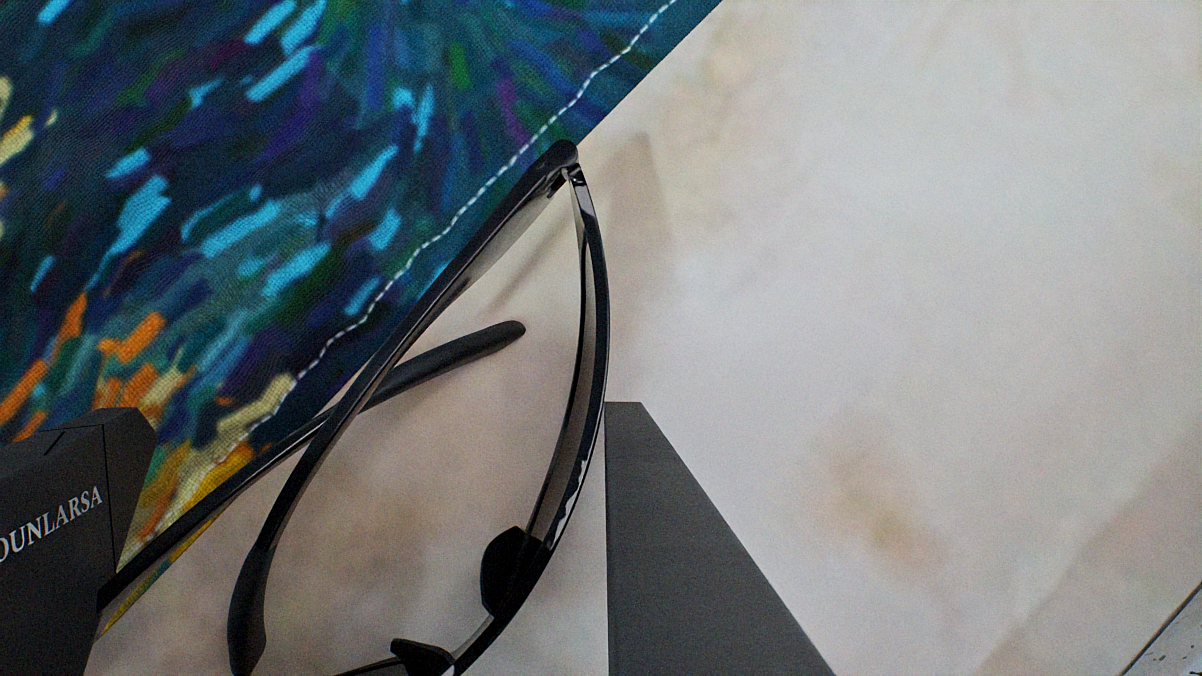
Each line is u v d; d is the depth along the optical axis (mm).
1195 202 185
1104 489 179
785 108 189
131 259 188
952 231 185
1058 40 189
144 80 192
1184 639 167
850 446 181
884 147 187
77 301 187
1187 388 181
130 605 181
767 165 188
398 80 190
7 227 189
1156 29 188
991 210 185
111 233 189
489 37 191
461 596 180
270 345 185
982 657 176
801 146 188
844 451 181
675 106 189
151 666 180
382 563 181
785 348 184
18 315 187
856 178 187
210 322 186
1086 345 182
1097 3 189
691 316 185
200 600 181
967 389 182
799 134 188
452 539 181
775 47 190
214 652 180
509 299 186
